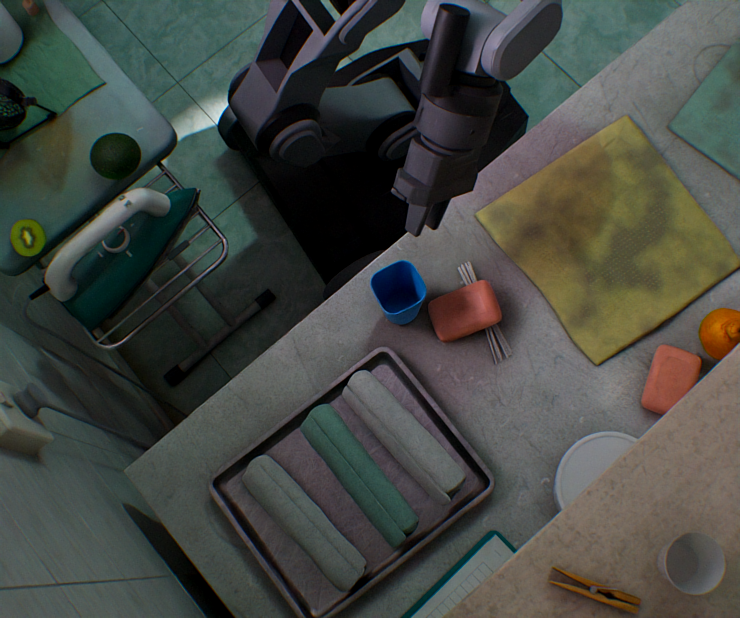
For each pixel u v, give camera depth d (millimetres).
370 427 1113
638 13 2296
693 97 1235
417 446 1089
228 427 1168
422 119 970
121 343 1283
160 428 1939
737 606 636
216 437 1166
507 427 1136
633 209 1198
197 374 2127
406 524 1067
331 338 1189
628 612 642
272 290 2169
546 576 655
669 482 666
